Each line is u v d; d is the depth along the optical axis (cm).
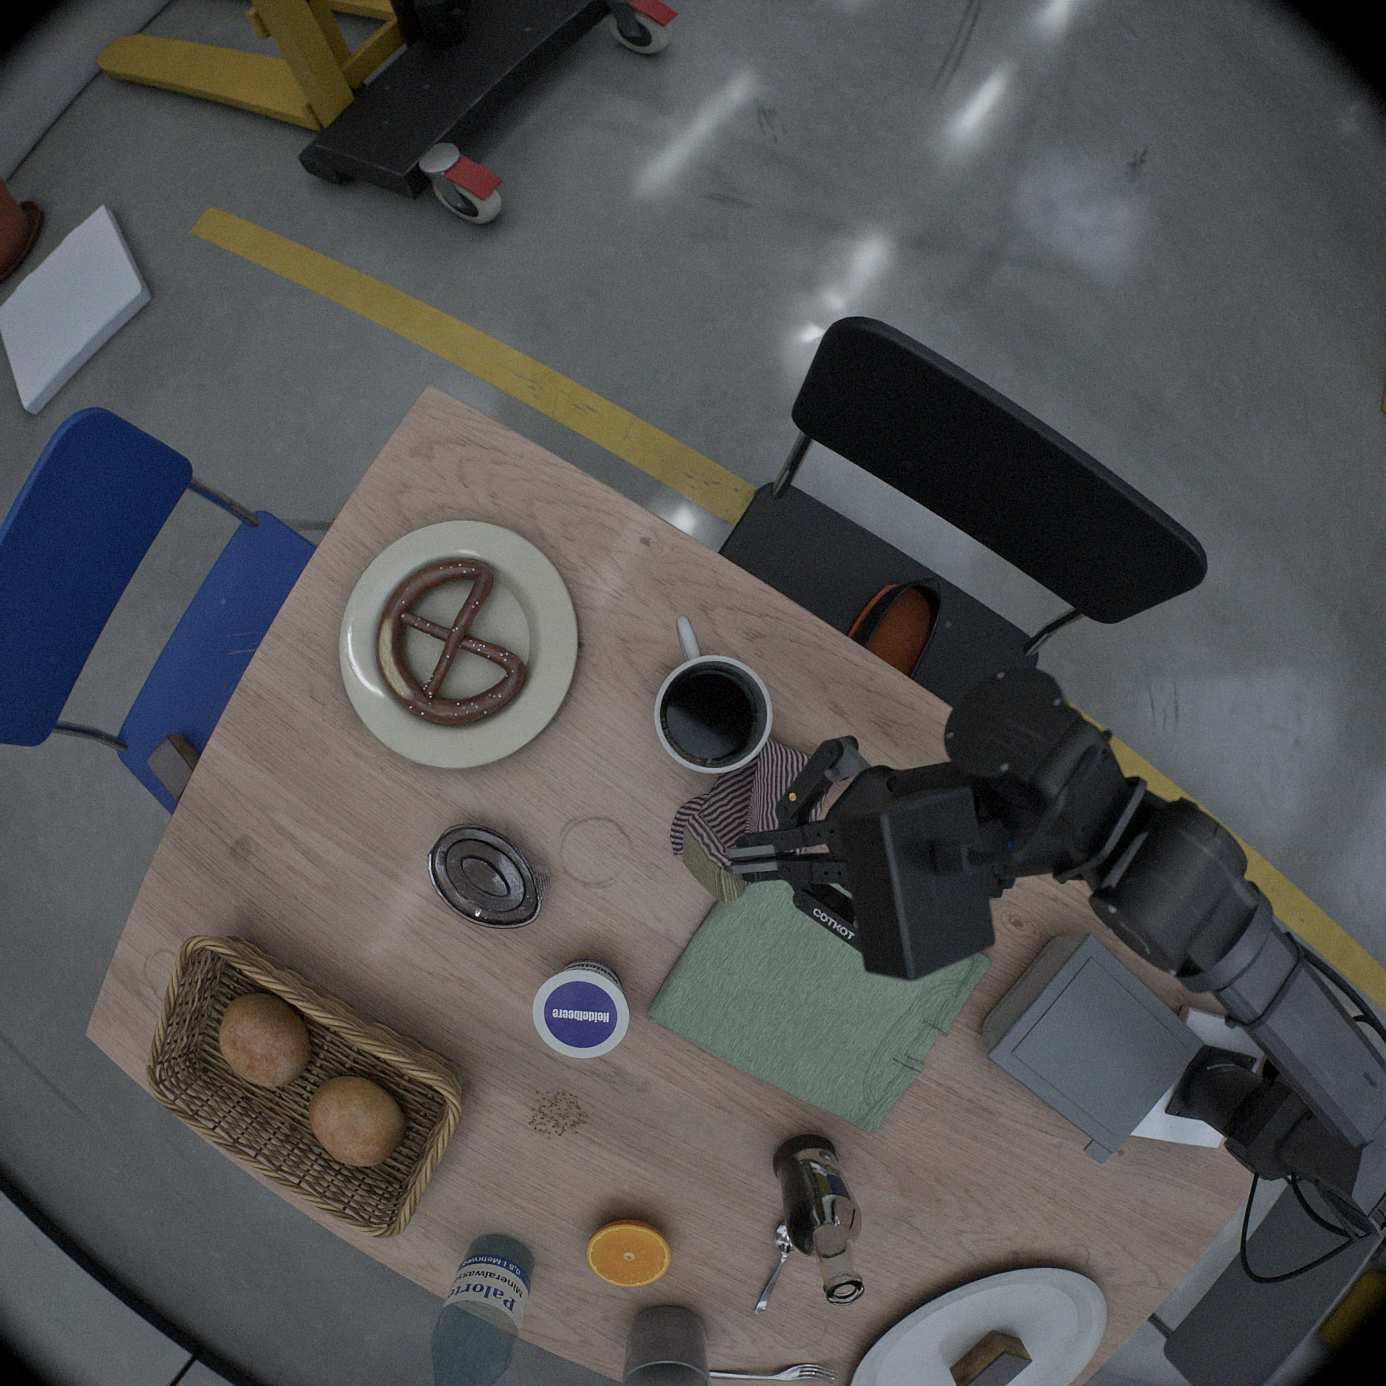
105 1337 110.8
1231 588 141.5
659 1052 65.7
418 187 131.2
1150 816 33.6
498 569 65.6
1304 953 30.2
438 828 66.2
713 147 144.3
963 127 144.8
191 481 84.0
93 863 139.4
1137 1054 59.0
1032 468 65.9
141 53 137.5
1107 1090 58.9
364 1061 65.0
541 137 144.4
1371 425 143.0
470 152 144.3
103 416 65.2
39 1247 120.5
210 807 66.3
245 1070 59.5
